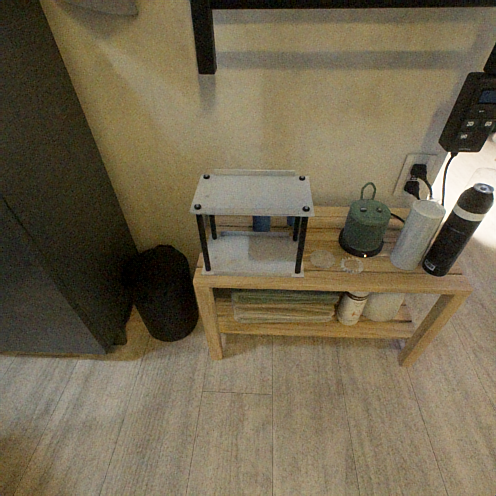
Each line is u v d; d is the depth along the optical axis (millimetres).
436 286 627
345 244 695
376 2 455
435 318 700
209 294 668
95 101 668
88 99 666
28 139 530
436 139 696
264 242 719
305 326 849
